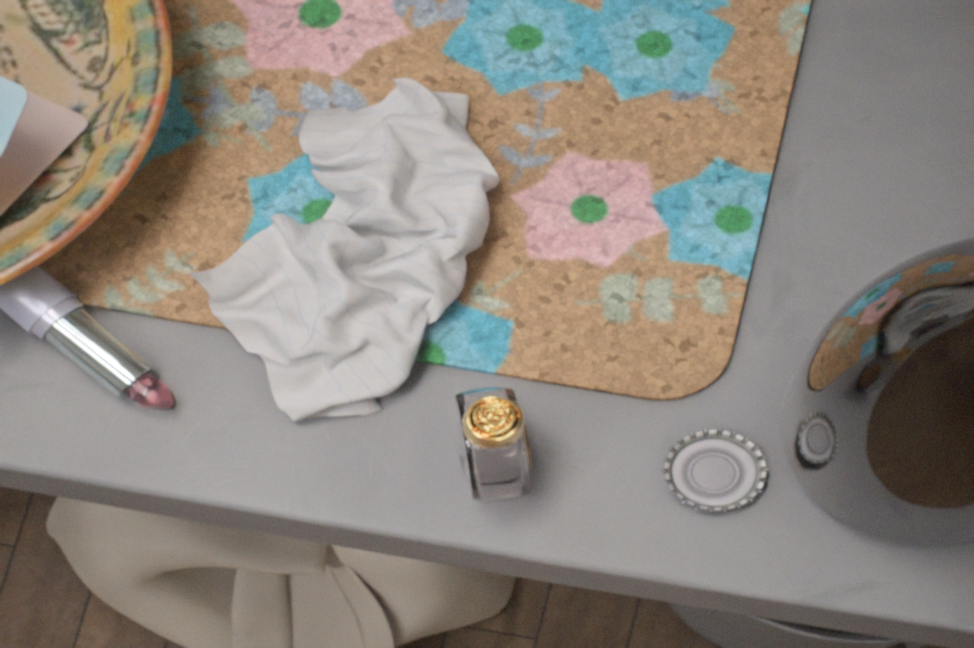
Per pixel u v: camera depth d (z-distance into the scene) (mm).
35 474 795
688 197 824
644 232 819
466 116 828
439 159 811
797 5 851
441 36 846
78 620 1534
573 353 803
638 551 783
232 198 824
